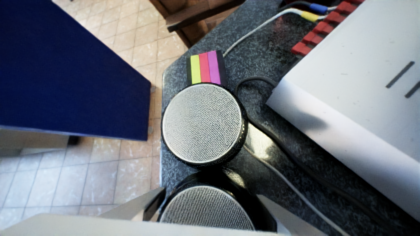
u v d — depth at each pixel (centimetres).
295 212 11.6
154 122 103.9
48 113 47.2
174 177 15.1
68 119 52.8
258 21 19.5
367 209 10.2
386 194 9.5
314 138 11.6
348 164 10.4
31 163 121.6
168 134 9.8
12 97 39.7
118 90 80.2
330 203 11.2
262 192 12.6
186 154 9.0
